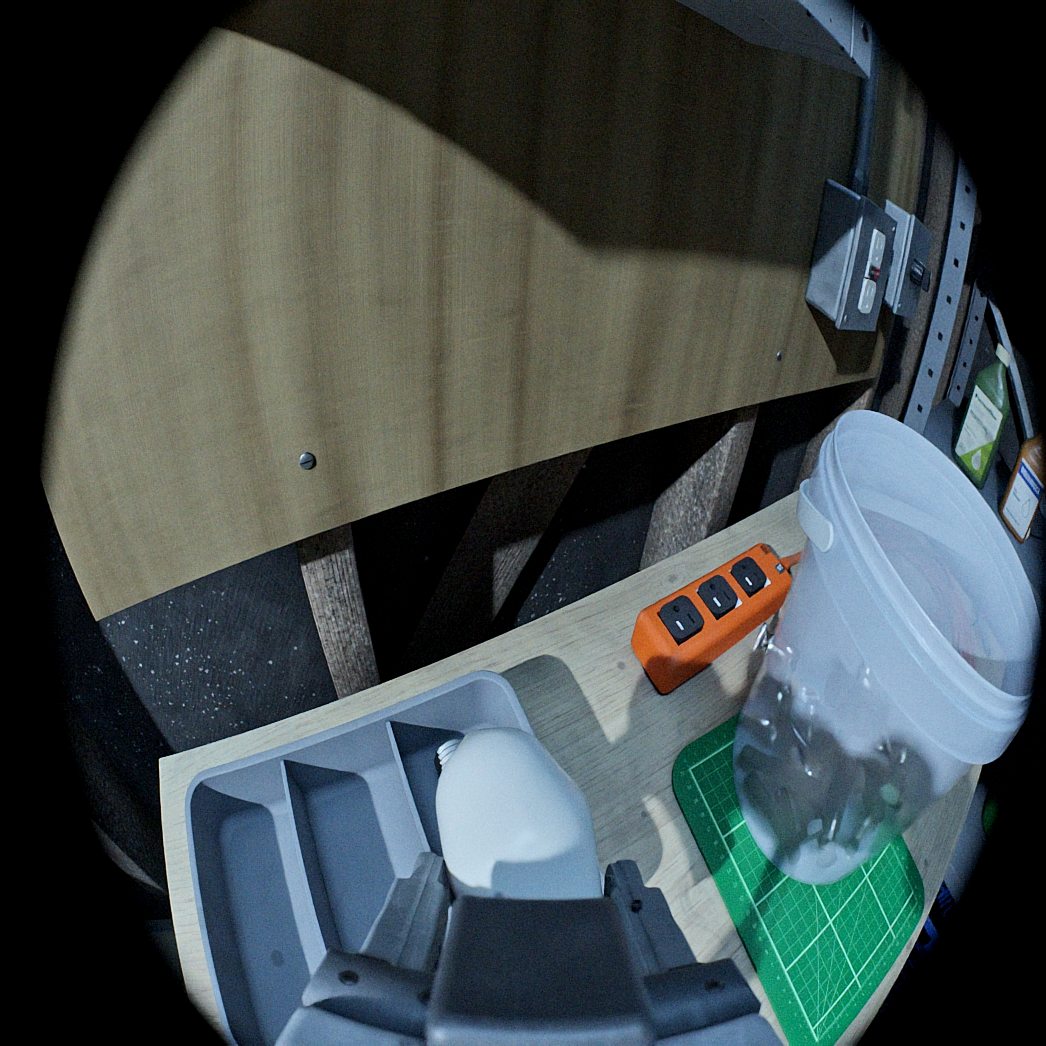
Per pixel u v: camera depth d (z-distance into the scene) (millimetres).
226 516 214
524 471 433
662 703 351
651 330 306
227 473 204
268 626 387
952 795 273
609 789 304
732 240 299
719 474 480
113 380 140
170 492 186
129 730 329
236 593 351
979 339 677
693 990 72
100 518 161
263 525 230
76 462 138
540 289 251
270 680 417
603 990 51
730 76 224
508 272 237
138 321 139
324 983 65
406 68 155
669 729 336
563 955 59
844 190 294
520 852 132
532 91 188
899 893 225
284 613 391
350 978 69
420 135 177
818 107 264
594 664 369
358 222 184
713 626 356
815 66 240
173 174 119
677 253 283
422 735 294
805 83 247
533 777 148
